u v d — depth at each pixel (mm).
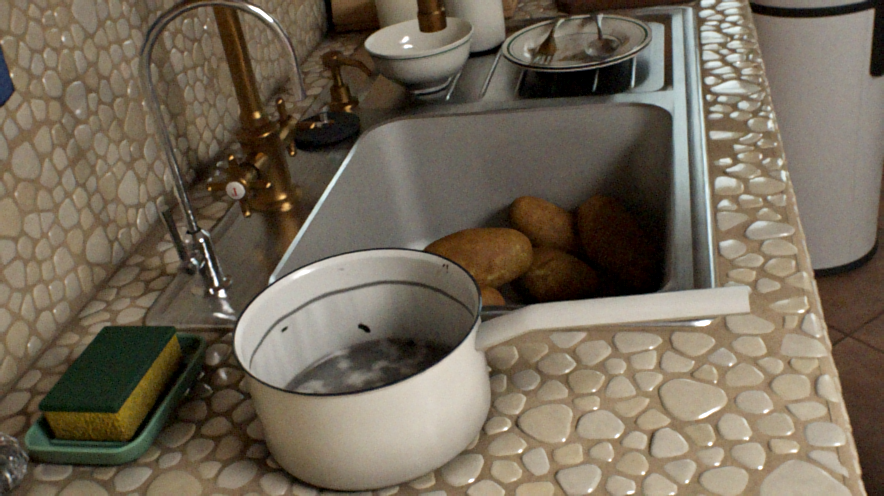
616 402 633
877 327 2056
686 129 970
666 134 1028
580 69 1120
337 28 1455
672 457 582
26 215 782
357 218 1050
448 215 1165
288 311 677
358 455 573
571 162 1098
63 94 833
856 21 1940
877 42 1965
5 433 706
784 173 870
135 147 939
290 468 605
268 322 662
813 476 550
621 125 1065
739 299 545
